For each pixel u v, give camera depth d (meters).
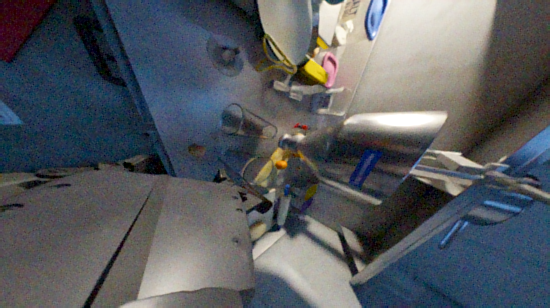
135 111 0.751
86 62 0.582
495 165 0.210
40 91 0.542
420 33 0.383
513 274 0.414
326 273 0.614
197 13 0.203
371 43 0.448
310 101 0.509
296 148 0.358
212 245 0.051
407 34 0.400
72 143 0.655
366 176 0.185
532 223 0.361
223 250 0.051
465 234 0.457
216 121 0.299
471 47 0.338
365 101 0.525
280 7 0.140
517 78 0.312
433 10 0.357
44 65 0.524
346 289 0.558
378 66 0.466
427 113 0.172
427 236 0.334
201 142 0.298
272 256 0.676
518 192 0.154
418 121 0.163
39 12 0.471
